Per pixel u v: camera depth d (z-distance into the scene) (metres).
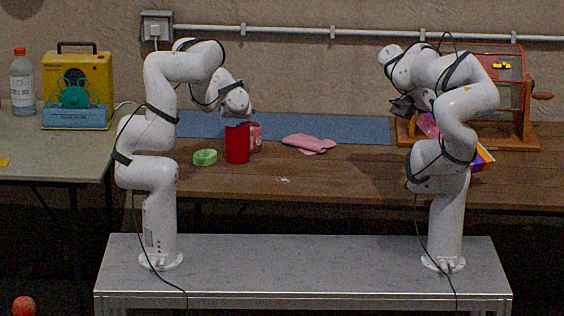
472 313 3.409
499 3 3.831
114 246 3.254
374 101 3.997
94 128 3.764
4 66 4.036
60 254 4.321
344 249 3.257
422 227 4.178
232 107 3.398
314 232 4.214
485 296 3.031
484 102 2.816
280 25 3.911
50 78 3.759
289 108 4.028
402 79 3.127
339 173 3.463
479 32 3.875
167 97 3.019
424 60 2.952
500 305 3.042
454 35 3.859
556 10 3.828
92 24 3.954
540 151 3.651
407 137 3.699
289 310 4.155
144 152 4.132
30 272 4.361
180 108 3.975
